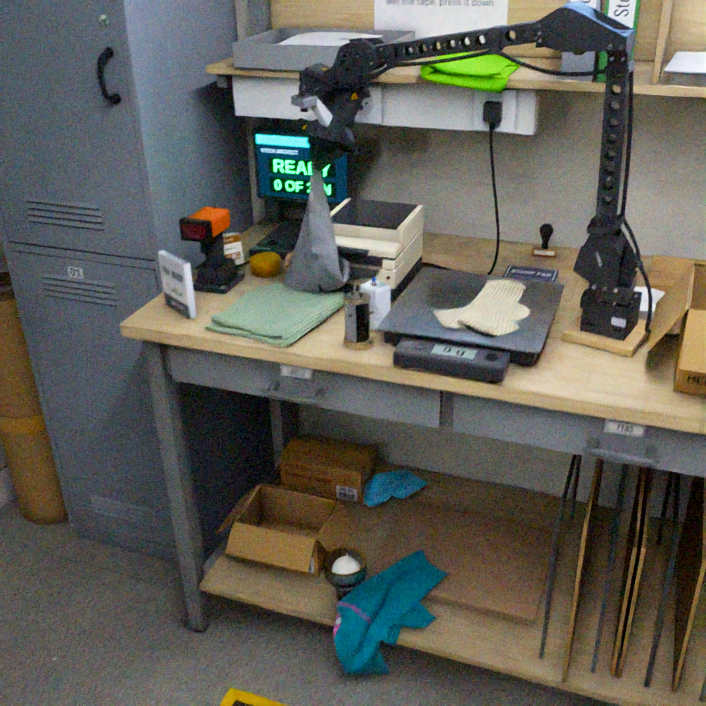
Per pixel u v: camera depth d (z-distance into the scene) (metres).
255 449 2.497
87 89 1.727
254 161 1.982
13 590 2.282
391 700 1.941
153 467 2.191
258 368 1.644
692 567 1.726
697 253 1.902
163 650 2.086
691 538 1.842
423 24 1.847
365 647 1.903
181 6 1.790
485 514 2.254
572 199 1.946
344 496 2.307
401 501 2.310
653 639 1.694
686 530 1.991
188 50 1.841
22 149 1.859
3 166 1.901
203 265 1.811
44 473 2.436
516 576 2.016
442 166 2.020
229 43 2.001
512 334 1.500
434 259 1.936
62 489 2.369
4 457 2.596
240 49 1.755
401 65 1.502
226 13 1.968
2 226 1.987
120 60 1.668
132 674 2.024
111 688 1.989
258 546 2.024
